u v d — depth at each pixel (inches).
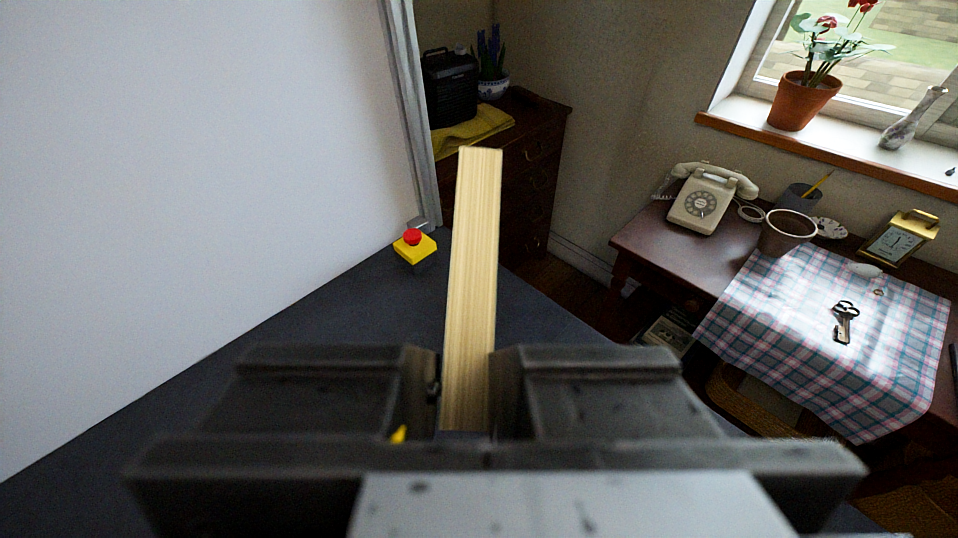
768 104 45.68
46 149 15.53
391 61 23.91
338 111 23.61
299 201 24.98
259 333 27.37
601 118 55.68
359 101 24.26
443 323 27.33
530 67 59.92
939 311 33.01
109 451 22.00
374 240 31.82
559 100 59.35
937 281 35.34
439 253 32.38
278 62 19.86
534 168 58.42
